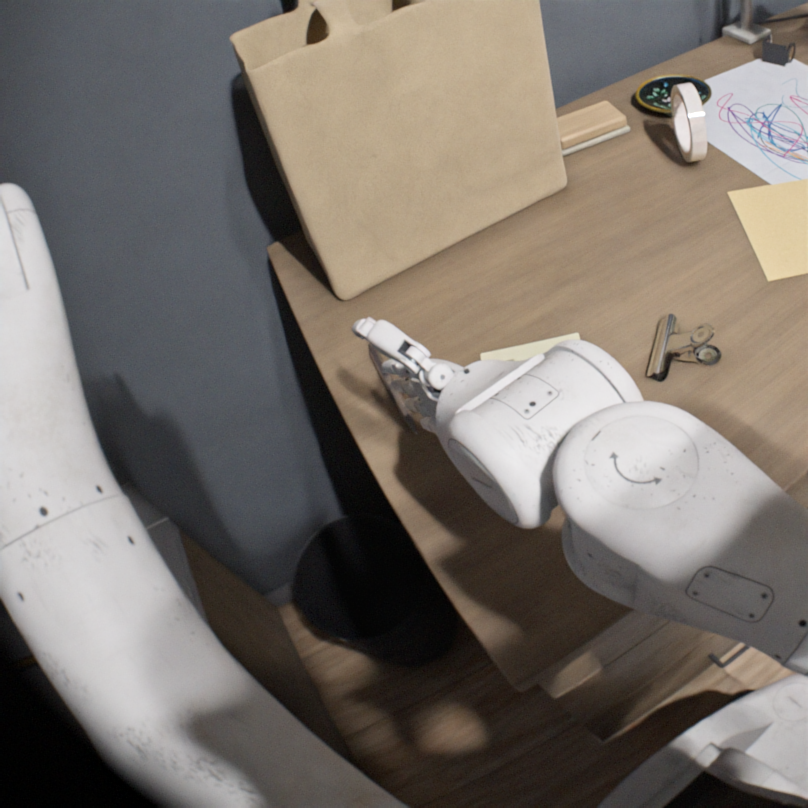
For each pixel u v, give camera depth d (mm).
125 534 176
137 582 165
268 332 940
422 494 536
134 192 721
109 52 631
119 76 652
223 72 741
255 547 1100
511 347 661
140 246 753
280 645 1048
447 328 696
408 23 642
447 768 917
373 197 699
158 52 674
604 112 966
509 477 314
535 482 318
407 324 705
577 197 856
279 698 843
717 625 272
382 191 702
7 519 140
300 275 783
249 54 679
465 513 519
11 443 156
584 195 858
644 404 329
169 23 669
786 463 530
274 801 132
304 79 600
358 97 640
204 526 999
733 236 769
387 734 973
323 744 184
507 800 861
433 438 584
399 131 681
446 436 354
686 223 796
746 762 538
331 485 1159
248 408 970
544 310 706
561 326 686
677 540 268
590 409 349
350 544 1150
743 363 623
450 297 733
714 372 619
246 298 893
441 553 488
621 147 937
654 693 846
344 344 686
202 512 985
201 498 973
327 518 1191
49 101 599
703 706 1009
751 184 843
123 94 664
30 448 161
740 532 271
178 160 747
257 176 831
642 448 306
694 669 912
